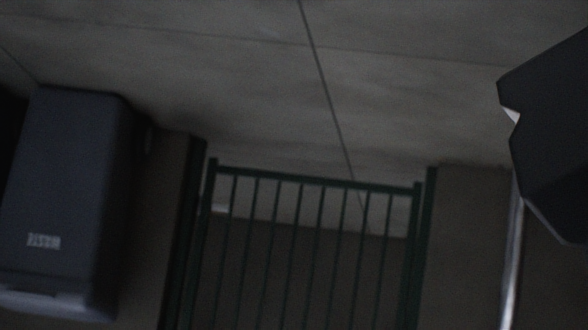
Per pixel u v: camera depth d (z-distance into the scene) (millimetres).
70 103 5133
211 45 4366
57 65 4894
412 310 5440
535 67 107
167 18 4157
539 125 103
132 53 4595
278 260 7399
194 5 3996
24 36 4589
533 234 5366
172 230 5544
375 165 5709
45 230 4983
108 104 5121
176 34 4306
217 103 5085
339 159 5700
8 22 4455
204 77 4756
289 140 5498
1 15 4389
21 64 4956
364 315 7272
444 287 5357
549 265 5329
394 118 4915
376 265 7330
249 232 5624
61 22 4365
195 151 5708
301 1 3820
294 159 5833
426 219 5523
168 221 5555
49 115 5124
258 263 7408
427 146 5251
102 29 4373
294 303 7332
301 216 7153
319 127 5212
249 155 5885
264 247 7426
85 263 4933
